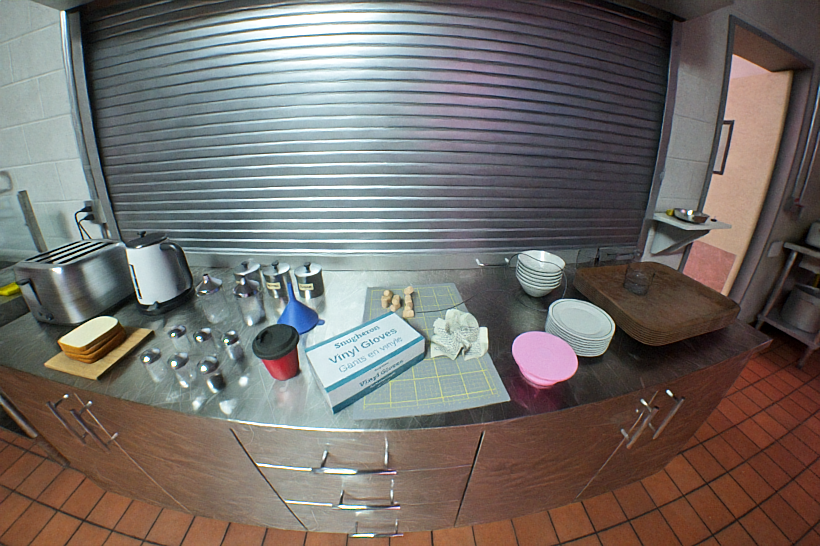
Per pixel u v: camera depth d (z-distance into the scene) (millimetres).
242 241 859
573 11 729
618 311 580
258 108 745
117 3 579
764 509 500
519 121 828
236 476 443
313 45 708
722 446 779
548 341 504
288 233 865
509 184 882
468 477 501
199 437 387
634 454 571
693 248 1689
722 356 438
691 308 564
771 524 449
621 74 802
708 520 542
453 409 402
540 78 791
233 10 649
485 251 946
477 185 875
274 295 711
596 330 515
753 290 1324
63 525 408
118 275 573
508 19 731
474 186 879
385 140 817
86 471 468
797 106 934
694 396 500
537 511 643
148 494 504
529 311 687
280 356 402
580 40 761
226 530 585
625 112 844
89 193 758
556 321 545
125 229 802
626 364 470
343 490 472
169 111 706
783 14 738
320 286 741
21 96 602
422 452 427
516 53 762
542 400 412
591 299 694
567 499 633
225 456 411
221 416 344
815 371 973
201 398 367
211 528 577
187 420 341
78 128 676
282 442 394
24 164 688
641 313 570
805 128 952
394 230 896
